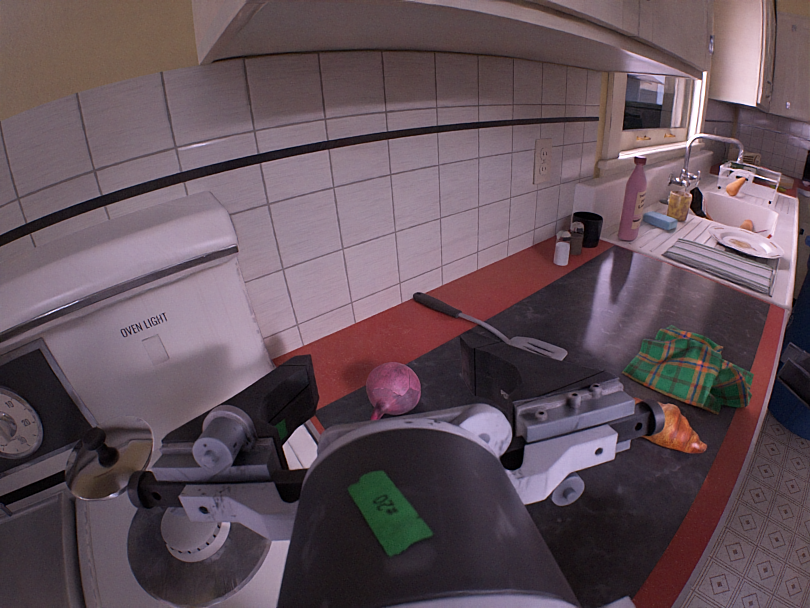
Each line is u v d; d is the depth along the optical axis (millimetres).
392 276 706
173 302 382
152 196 396
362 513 54
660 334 594
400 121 589
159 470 90
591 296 731
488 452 83
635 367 535
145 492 88
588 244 944
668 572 267
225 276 414
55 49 251
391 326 677
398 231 675
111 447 238
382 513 54
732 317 629
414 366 575
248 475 94
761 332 576
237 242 362
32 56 233
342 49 478
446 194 715
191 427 110
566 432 107
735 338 571
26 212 292
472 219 788
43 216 309
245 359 470
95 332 328
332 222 583
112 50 300
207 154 423
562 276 812
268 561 310
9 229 281
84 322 316
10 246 287
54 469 318
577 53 557
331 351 618
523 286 785
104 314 330
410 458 69
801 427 1177
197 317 407
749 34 1325
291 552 56
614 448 102
